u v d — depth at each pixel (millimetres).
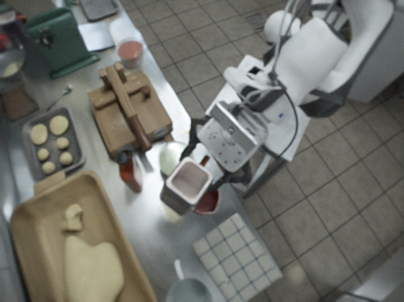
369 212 1630
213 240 727
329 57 340
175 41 2224
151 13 2383
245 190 1547
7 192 719
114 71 812
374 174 1744
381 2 386
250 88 361
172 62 2121
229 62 2132
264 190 1690
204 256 701
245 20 2360
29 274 592
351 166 1767
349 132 1883
